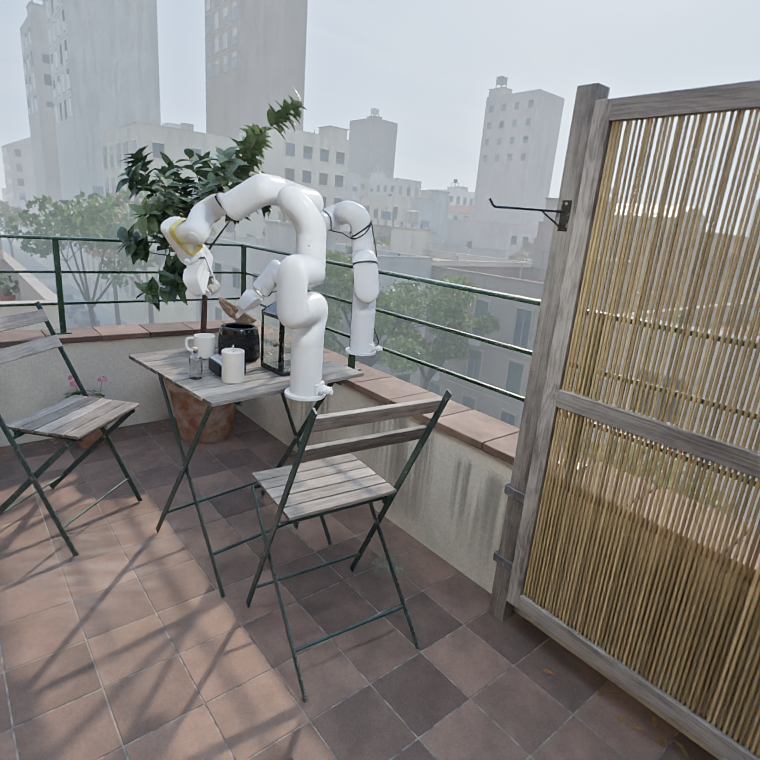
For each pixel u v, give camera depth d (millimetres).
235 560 1956
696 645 1252
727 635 1196
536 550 1581
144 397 3073
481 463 1854
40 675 1425
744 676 1176
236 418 3287
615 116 1241
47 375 2725
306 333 1520
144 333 2956
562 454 1471
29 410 2717
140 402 3066
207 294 1767
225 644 1576
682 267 1174
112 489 2155
